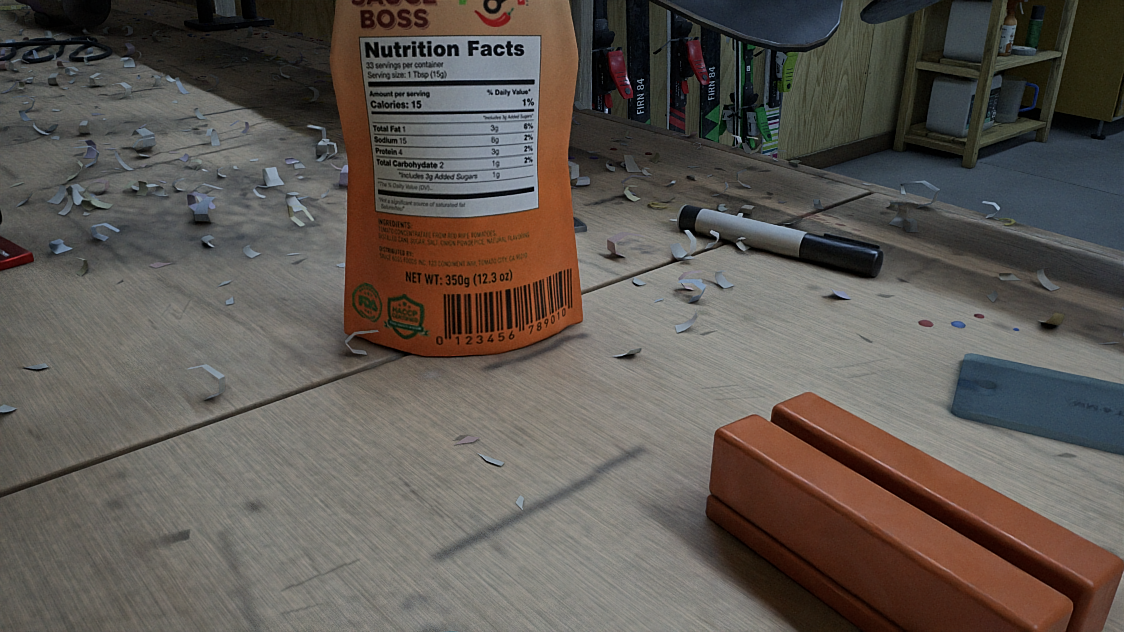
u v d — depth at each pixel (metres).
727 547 0.323
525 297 0.446
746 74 3.073
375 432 0.387
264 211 0.638
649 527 0.333
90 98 0.958
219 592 0.299
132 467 0.361
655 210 0.650
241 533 0.326
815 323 0.488
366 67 0.407
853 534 0.279
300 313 0.491
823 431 0.321
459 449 0.377
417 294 0.435
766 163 0.761
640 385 0.426
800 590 0.304
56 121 0.868
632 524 0.334
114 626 0.284
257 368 0.436
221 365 0.438
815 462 0.303
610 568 0.313
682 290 0.524
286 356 0.447
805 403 0.338
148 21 1.470
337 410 0.403
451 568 0.312
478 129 0.411
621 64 2.619
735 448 0.315
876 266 0.539
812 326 0.484
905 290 0.529
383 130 0.416
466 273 0.430
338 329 0.474
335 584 0.304
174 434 0.387
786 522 0.302
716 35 2.953
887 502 0.284
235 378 0.427
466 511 0.340
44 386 0.417
